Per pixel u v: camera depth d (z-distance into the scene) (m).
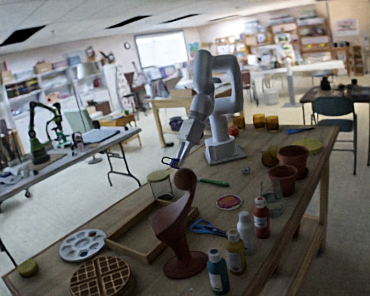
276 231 0.757
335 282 1.372
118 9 4.057
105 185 3.410
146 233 0.869
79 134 2.385
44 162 2.288
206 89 1.134
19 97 5.111
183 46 9.680
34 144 2.252
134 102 8.042
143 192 1.167
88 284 0.632
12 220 2.883
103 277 0.653
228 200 0.957
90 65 3.911
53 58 5.963
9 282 0.707
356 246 1.583
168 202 0.982
